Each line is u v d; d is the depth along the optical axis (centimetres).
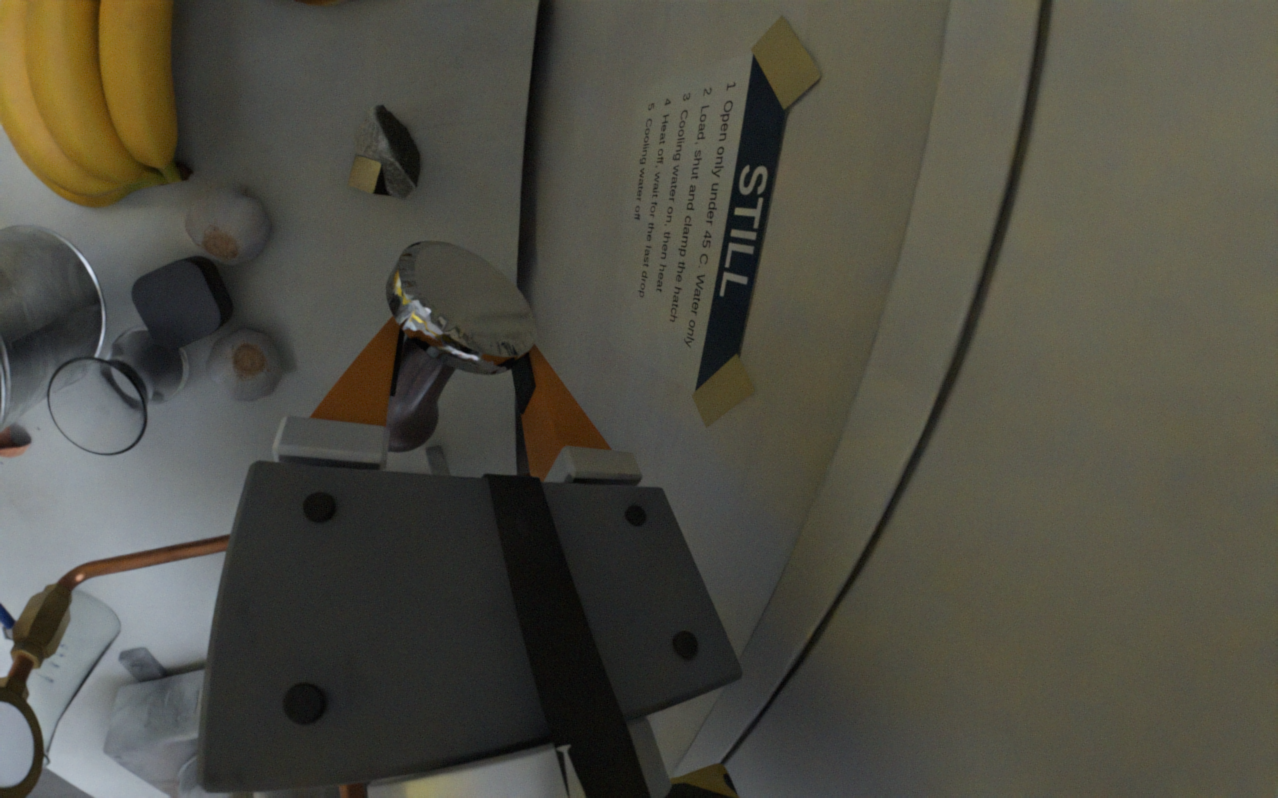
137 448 20.1
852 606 8.9
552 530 8.7
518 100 25.5
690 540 21.6
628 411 24.8
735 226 15.2
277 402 25.8
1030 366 5.2
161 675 25.3
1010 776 5.5
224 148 16.7
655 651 8.1
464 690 5.8
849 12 9.1
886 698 8.2
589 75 22.0
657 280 20.0
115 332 16.7
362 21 17.4
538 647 6.4
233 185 18.1
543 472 13.1
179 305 16.8
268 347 22.1
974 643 6.4
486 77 23.4
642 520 10.5
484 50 22.3
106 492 19.3
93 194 11.2
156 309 16.0
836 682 9.4
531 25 22.8
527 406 15.2
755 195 14.0
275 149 18.6
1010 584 5.8
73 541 18.2
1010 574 5.8
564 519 9.5
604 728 5.7
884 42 8.6
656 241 19.5
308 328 25.0
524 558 7.8
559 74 25.3
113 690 22.9
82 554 18.9
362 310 26.8
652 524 10.8
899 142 9.4
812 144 11.7
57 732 18.8
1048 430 5.1
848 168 10.9
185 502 23.7
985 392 5.9
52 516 16.6
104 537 19.9
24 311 9.2
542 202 30.9
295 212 21.2
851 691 9.0
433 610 6.5
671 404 21.1
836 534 9.1
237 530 5.4
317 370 26.7
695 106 15.4
